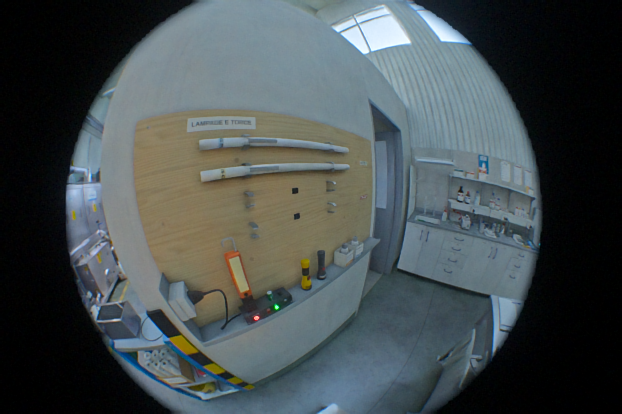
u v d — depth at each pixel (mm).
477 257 858
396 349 780
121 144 129
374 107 884
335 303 901
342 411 161
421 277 1622
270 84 370
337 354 904
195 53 164
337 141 611
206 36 143
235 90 308
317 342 906
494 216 752
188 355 269
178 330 273
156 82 133
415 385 307
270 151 423
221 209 360
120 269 1159
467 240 999
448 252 1233
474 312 602
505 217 556
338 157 631
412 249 1673
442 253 1306
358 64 676
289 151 466
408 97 1505
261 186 427
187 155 271
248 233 424
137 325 196
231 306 408
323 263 597
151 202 226
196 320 319
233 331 342
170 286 256
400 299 1402
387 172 1648
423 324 921
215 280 367
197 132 273
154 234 238
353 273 970
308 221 575
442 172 1513
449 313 856
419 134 1633
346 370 716
